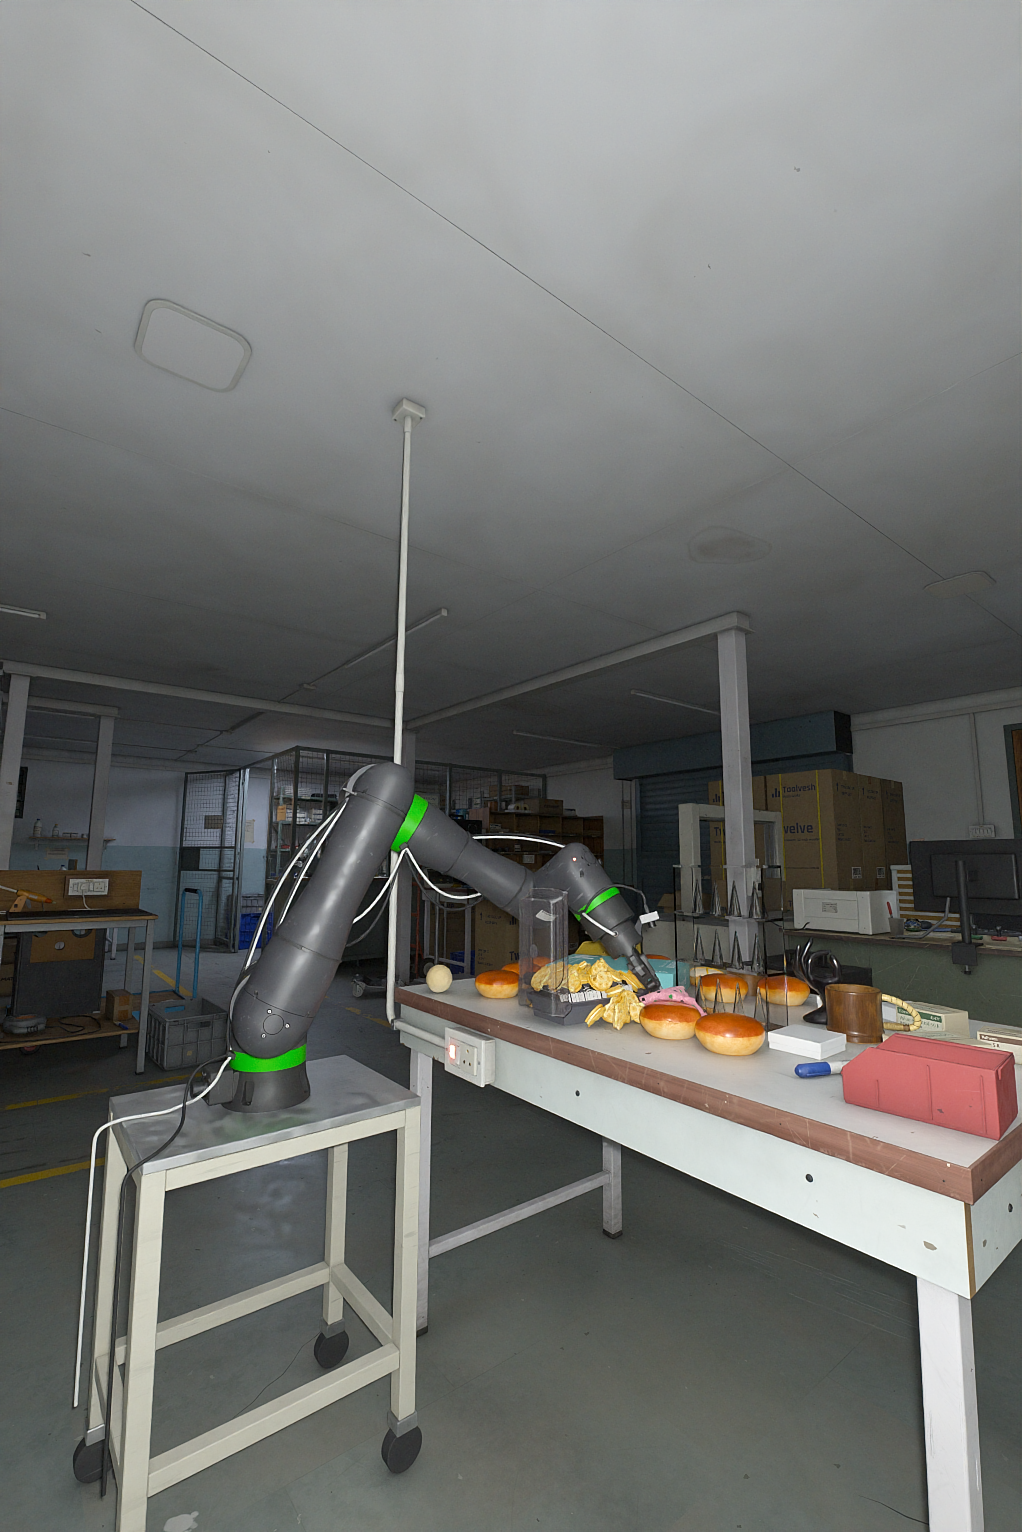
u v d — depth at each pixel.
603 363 1.626
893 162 1.141
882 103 1.050
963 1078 0.735
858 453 1.972
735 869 3.103
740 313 1.471
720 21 0.948
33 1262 1.688
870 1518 1.031
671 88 1.035
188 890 4.353
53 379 1.682
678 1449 1.162
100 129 1.095
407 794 1.133
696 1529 1.016
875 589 2.953
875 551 2.593
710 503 2.260
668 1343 1.427
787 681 4.459
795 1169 0.787
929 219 1.243
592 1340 1.436
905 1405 1.255
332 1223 1.379
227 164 1.155
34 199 1.214
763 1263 1.718
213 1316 1.222
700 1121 0.896
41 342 1.559
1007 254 1.312
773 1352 1.399
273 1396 1.273
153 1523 1.016
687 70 1.010
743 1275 1.668
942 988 2.492
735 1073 0.940
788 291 1.411
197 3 0.929
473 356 1.606
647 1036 1.142
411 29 0.961
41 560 2.713
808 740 5.402
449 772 7.529
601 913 1.280
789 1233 1.860
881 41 0.967
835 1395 1.281
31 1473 1.095
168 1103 1.157
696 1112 0.903
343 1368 1.089
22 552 2.641
